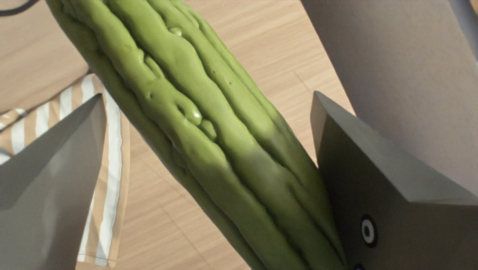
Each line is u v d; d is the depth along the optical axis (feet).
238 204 0.362
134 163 1.193
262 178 0.359
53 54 1.183
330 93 1.263
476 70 1.629
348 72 2.915
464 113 1.839
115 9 0.371
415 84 2.155
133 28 0.364
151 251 1.184
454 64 1.759
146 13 0.366
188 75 0.359
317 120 0.400
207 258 1.200
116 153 1.172
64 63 1.186
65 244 0.318
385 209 0.281
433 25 1.780
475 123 1.785
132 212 1.185
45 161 0.285
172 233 1.193
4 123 1.105
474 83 1.678
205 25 0.400
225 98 0.367
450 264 0.210
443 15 1.679
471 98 1.742
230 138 0.359
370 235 0.302
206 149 0.358
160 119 0.363
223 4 1.243
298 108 1.250
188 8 0.406
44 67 1.179
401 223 0.261
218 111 0.359
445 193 0.258
